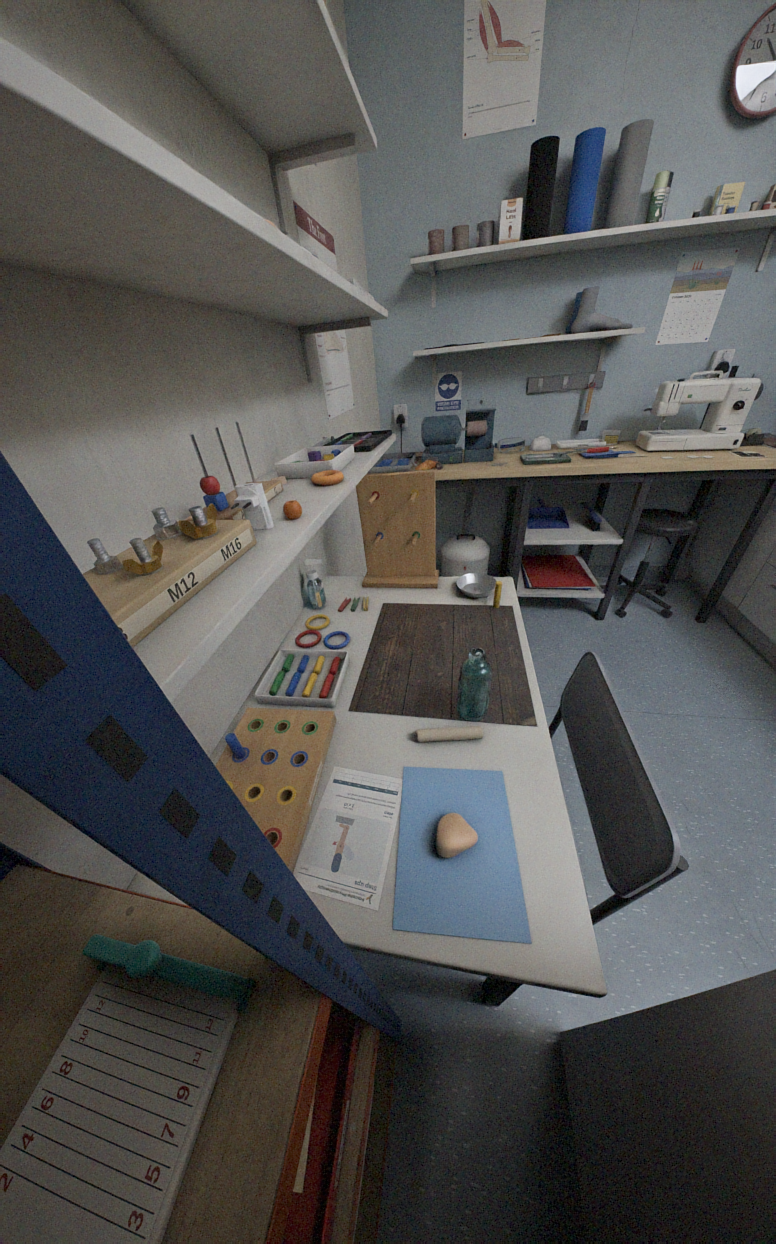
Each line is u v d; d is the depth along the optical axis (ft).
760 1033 0.988
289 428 3.250
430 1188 2.166
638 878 1.674
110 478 1.572
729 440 5.190
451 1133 2.342
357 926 1.509
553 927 1.445
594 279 5.231
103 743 0.288
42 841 1.334
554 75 4.162
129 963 0.796
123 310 1.587
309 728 2.342
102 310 1.491
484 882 1.594
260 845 0.544
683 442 5.350
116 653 0.299
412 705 2.484
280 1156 0.680
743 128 4.130
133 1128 0.700
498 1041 2.679
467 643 2.977
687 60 3.908
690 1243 1.154
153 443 1.792
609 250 5.017
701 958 2.935
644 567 6.755
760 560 5.551
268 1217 0.622
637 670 5.720
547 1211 2.054
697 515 6.764
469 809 1.868
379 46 4.248
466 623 3.205
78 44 1.297
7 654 0.221
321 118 2.342
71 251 1.116
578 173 4.330
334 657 2.895
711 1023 1.179
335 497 2.110
